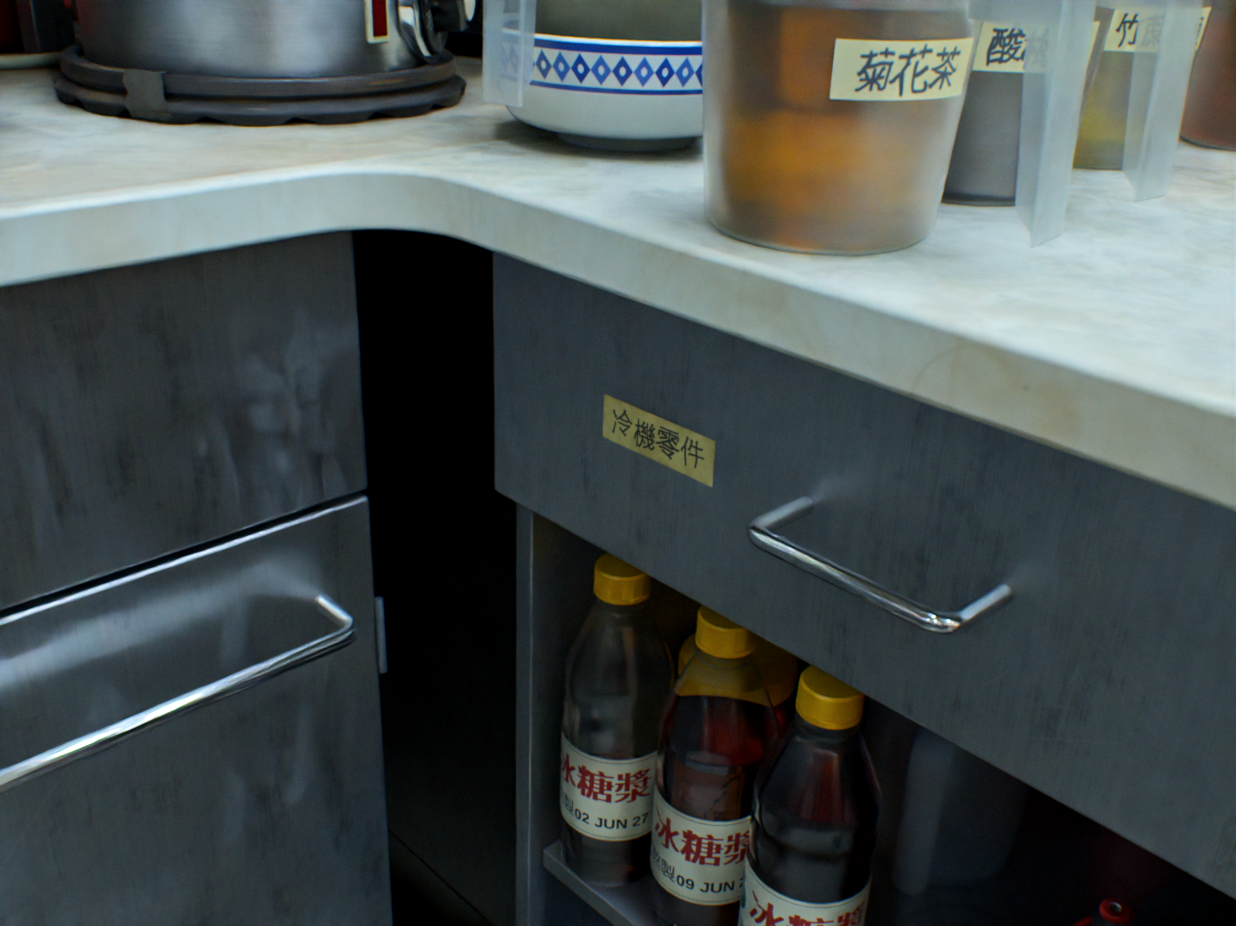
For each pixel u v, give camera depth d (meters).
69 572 0.558
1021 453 0.418
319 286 0.598
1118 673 0.415
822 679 0.590
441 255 0.847
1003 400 0.372
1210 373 0.345
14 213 0.461
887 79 0.408
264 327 0.585
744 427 0.510
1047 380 0.360
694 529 0.550
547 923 0.818
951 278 0.422
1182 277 0.433
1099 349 0.360
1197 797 0.406
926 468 0.449
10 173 0.511
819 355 0.419
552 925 0.823
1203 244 0.475
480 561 0.920
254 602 0.636
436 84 0.690
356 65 0.649
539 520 0.677
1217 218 0.516
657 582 0.774
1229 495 0.330
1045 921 0.744
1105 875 0.781
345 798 0.731
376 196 0.557
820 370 0.472
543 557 0.690
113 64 0.644
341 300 0.610
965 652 0.459
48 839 0.599
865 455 0.468
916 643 0.475
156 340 0.549
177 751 0.634
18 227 0.463
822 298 0.411
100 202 0.482
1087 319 0.385
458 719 1.013
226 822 0.673
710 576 0.551
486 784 1.009
